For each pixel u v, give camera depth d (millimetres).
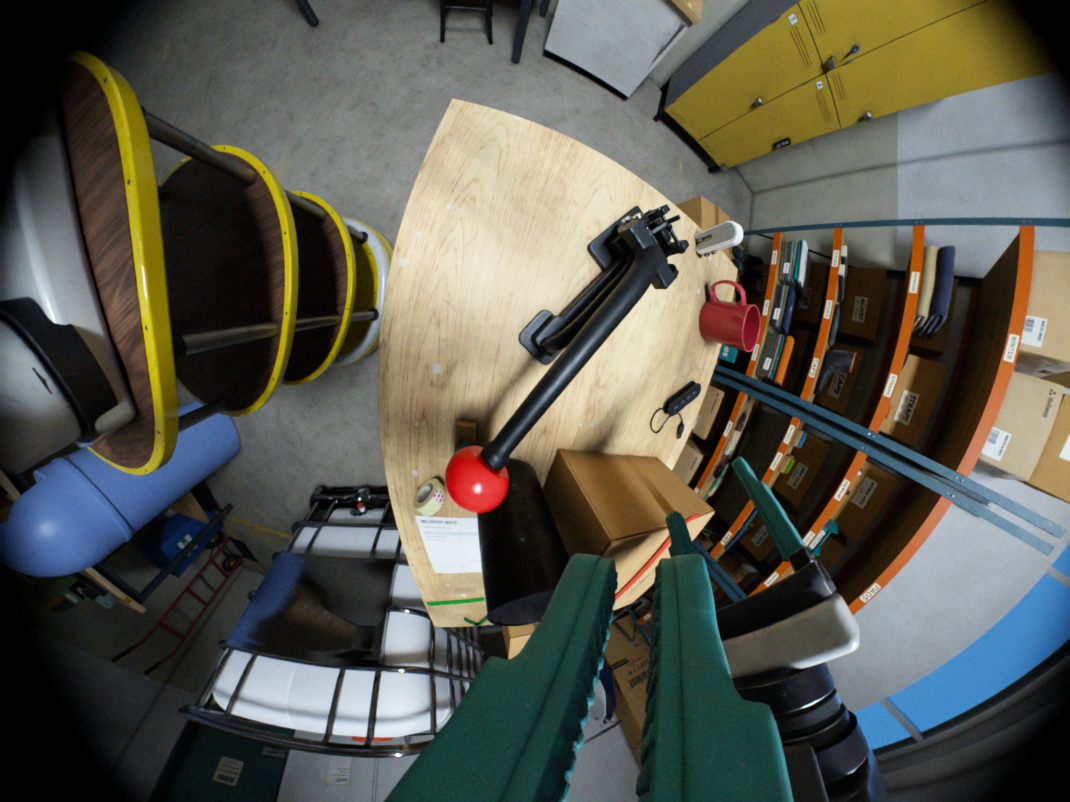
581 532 233
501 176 181
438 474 286
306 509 838
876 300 424
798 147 512
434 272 201
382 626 374
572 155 191
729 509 1348
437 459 278
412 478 273
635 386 347
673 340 344
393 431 242
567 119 657
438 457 277
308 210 221
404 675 285
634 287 171
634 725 689
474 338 244
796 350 885
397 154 502
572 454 333
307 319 273
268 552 732
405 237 173
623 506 246
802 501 830
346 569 500
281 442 675
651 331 322
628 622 1700
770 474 816
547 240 230
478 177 173
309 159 322
